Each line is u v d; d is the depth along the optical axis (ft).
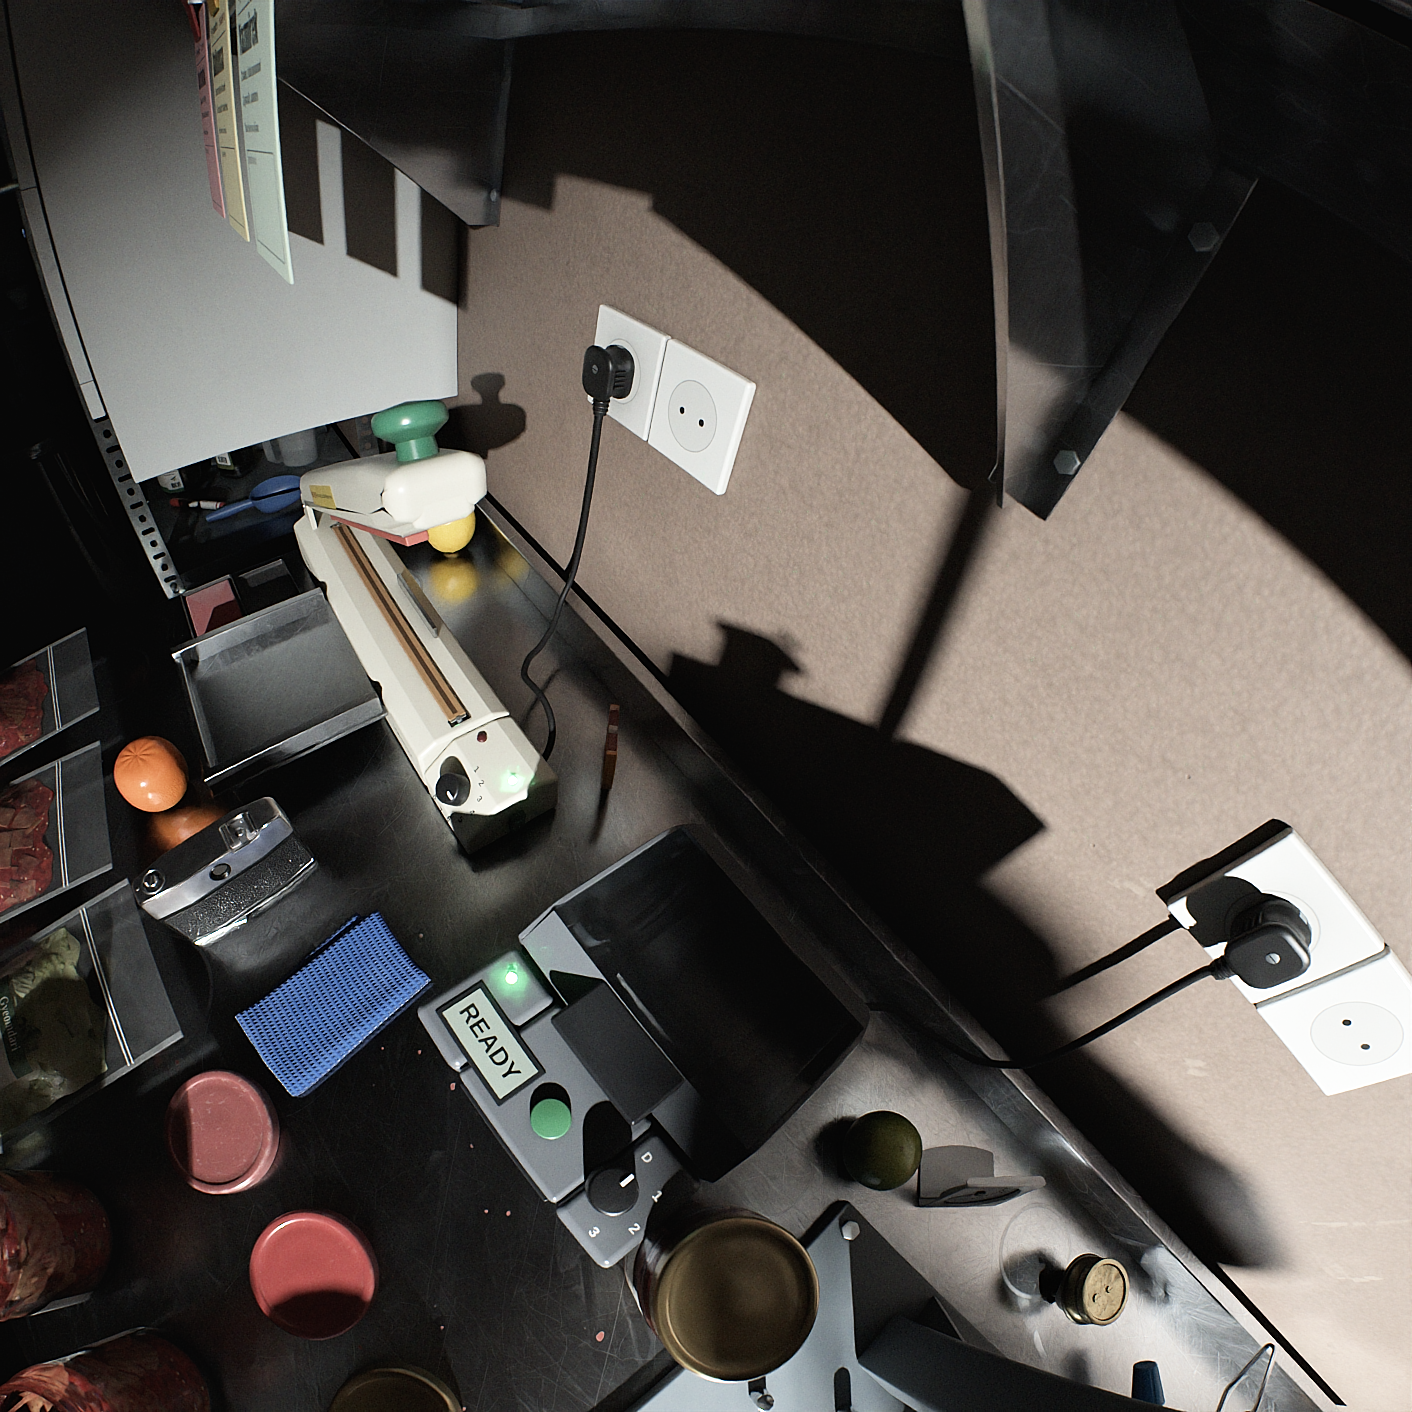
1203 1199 1.005
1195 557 0.659
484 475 0.932
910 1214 1.141
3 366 5.580
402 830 1.443
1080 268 0.398
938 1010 1.333
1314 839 0.649
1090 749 0.911
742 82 0.735
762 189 0.843
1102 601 0.795
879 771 1.327
